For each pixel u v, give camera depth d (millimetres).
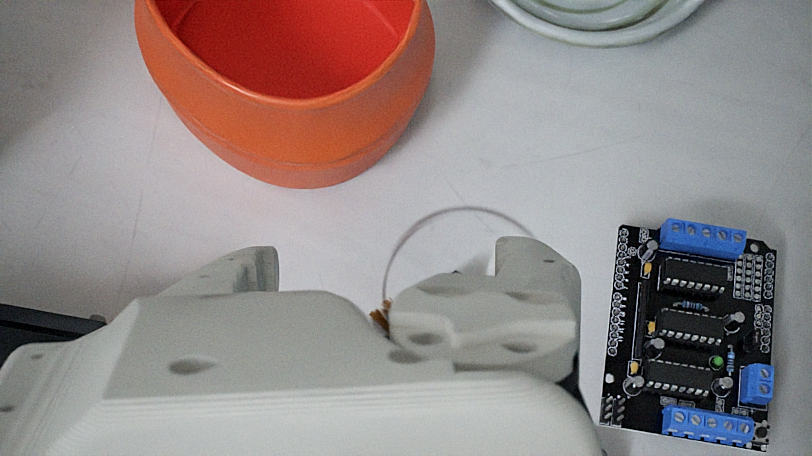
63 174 390
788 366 381
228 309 125
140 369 111
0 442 115
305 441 106
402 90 358
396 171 396
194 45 404
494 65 410
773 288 377
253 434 106
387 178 395
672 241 372
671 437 361
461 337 117
